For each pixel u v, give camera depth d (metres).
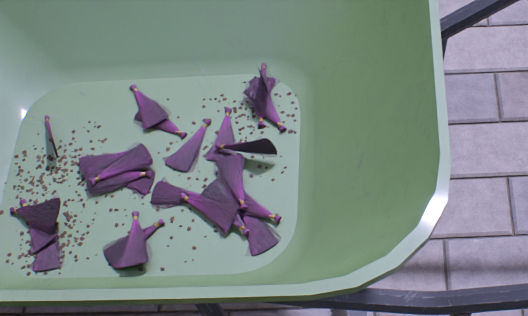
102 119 1.174
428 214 0.771
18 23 1.187
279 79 1.201
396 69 0.946
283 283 0.809
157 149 1.143
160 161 1.132
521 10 1.713
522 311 1.366
